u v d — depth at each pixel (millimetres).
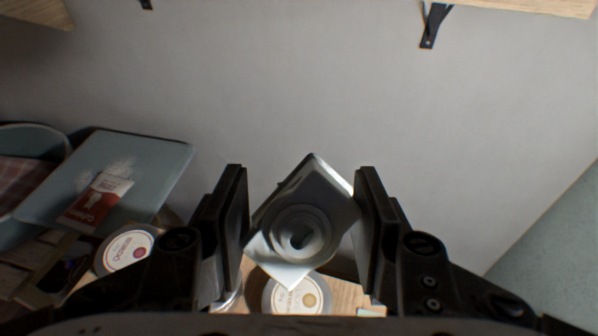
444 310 64
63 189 661
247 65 614
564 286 556
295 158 758
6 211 764
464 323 54
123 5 598
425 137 614
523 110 524
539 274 631
